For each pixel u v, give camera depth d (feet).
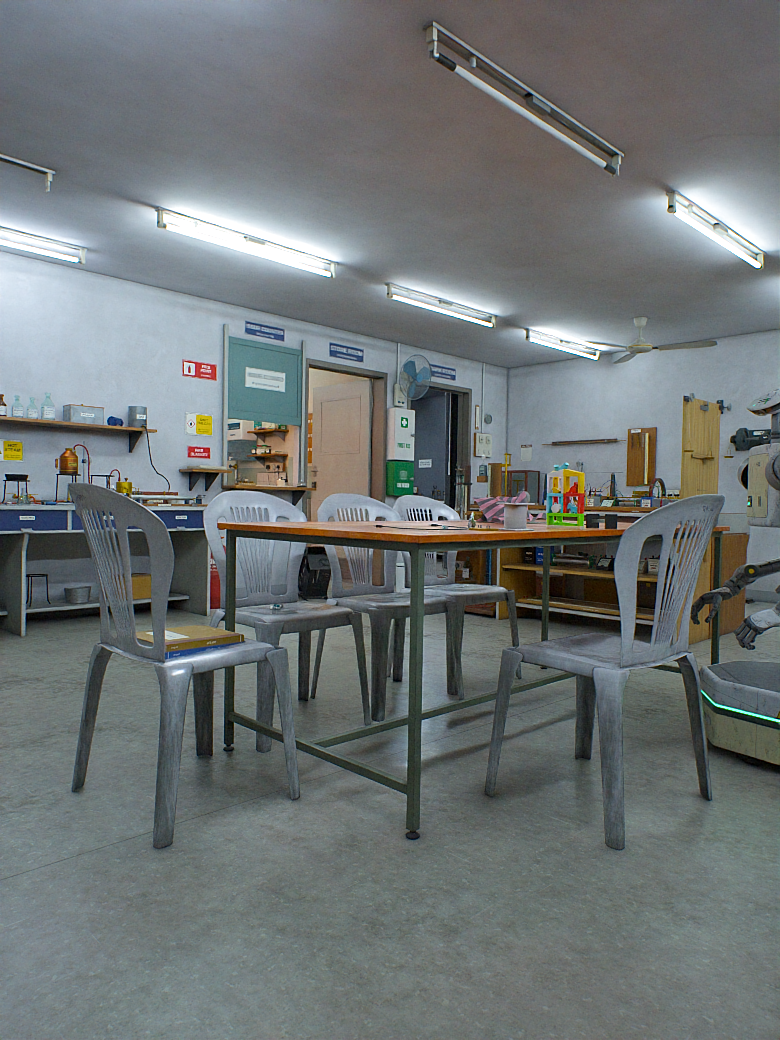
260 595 9.399
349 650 13.463
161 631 6.006
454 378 25.861
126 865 5.471
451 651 10.530
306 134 10.349
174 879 5.283
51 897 5.018
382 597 10.508
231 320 19.514
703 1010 4.008
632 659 6.208
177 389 18.488
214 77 8.987
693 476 14.171
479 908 4.976
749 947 4.589
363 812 6.476
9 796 6.684
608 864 5.617
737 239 14.072
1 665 11.796
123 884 5.203
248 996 4.055
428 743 8.357
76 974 4.216
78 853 5.642
